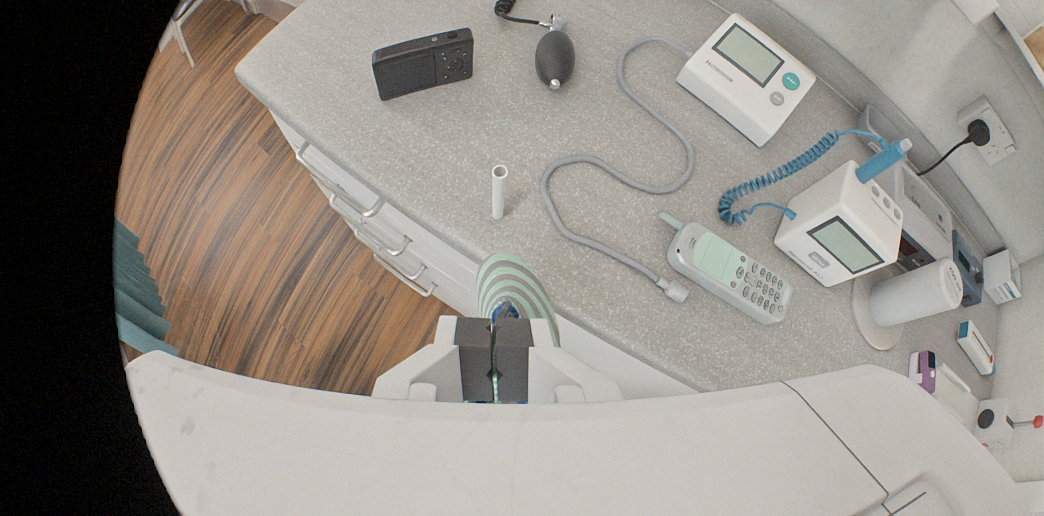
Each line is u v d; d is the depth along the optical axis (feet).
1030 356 1.652
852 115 1.920
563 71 1.211
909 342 1.573
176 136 2.439
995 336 1.980
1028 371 1.615
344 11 1.115
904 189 1.475
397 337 3.402
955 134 1.728
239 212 2.923
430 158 1.102
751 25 1.411
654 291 1.222
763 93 1.432
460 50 1.065
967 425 1.576
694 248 1.223
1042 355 1.547
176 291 2.210
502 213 1.097
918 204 1.487
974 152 1.726
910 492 0.168
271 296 2.926
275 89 0.934
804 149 1.660
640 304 1.195
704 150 1.452
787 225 1.374
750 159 1.519
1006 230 1.957
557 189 1.215
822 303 1.435
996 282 1.947
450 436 0.167
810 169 1.632
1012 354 1.822
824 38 1.746
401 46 0.947
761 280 1.273
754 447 0.198
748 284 1.251
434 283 2.554
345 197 1.216
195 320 2.316
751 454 0.192
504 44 1.312
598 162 1.268
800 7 1.659
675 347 1.191
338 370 3.060
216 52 2.936
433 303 3.633
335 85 1.037
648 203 1.305
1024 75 1.135
